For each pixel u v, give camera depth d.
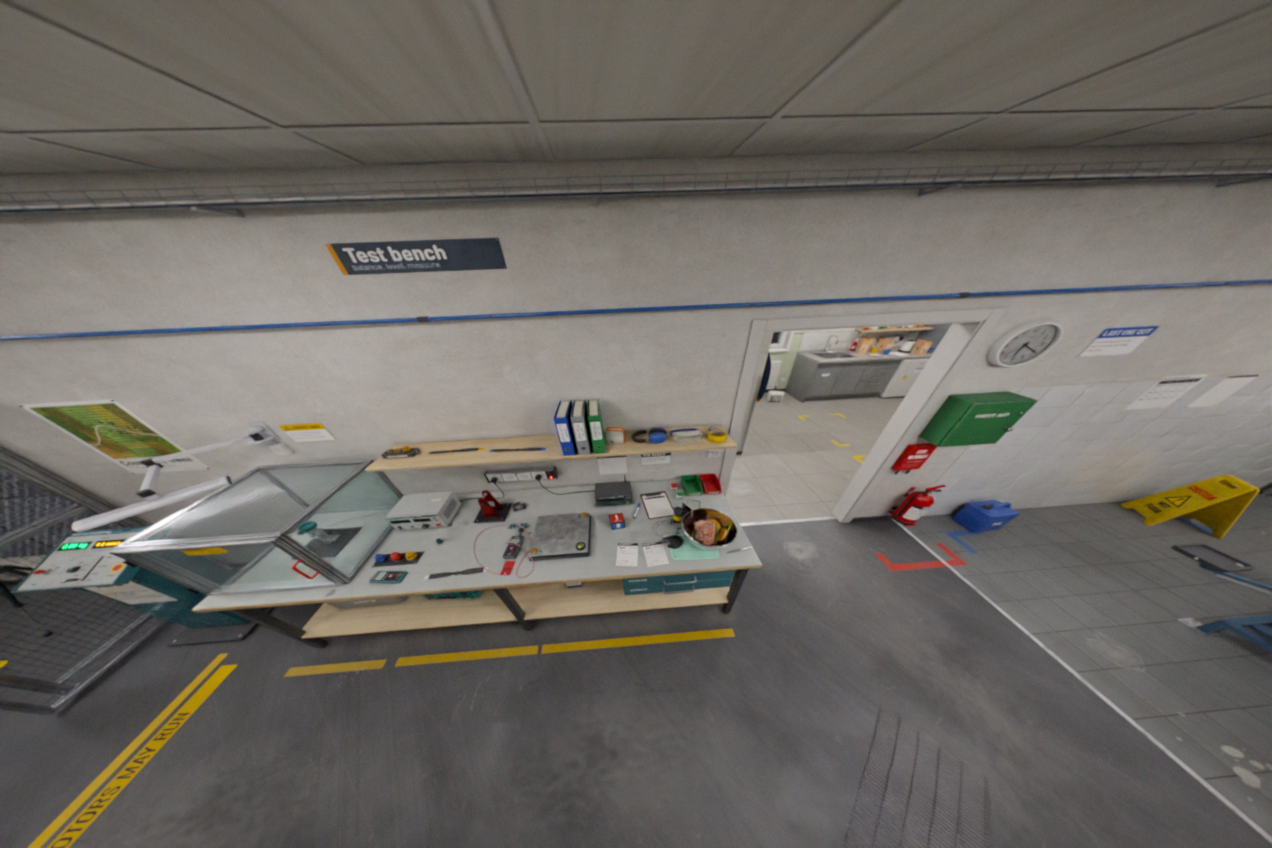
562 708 1.574
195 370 1.384
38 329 1.231
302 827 1.259
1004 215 1.207
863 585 2.112
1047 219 1.227
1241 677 1.589
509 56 0.518
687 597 1.879
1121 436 2.144
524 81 0.590
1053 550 2.307
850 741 1.428
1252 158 1.035
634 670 1.712
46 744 1.519
